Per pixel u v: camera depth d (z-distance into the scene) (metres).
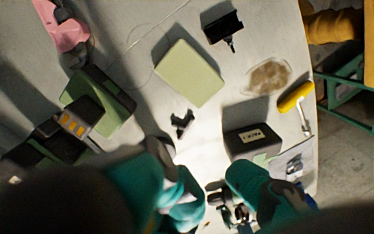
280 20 0.205
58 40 0.176
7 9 0.155
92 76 0.188
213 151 0.337
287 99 0.267
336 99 1.116
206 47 0.223
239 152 0.248
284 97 0.282
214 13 0.197
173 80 0.219
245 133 0.284
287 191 0.058
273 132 0.264
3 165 0.145
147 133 0.295
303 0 0.673
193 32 0.210
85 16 0.179
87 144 0.273
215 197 0.382
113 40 0.202
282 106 0.271
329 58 1.118
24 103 0.232
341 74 0.987
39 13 0.153
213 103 0.275
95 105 0.184
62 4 0.152
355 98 1.141
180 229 0.064
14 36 0.174
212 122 0.296
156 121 0.283
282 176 0.437
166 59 0.202
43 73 0.210
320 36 0.530
